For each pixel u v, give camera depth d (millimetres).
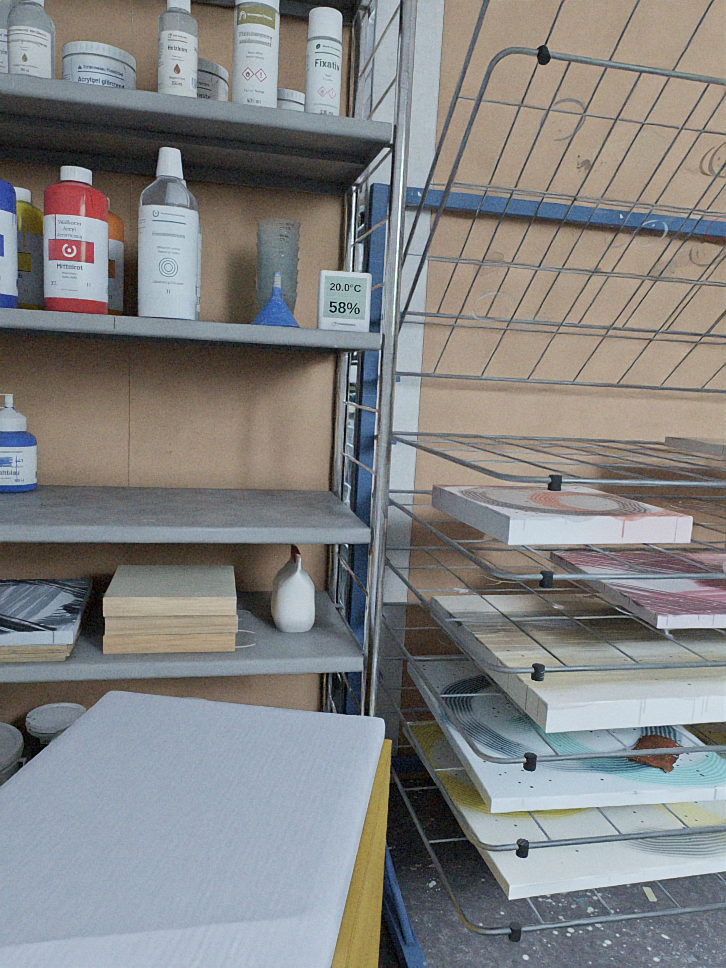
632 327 1677
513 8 1517
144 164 1398
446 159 1535
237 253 1477
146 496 1386
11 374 1424
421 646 1686
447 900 1340
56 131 1200
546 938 1261
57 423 1454
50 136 1275
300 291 1513
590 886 1070
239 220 1468
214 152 1317
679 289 1687
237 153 1268
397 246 1142
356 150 1260
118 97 1035
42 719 1439
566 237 1613
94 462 1479
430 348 1587
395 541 1631
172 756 896
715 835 1183
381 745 999
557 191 1594
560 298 1631
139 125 1190
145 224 1116
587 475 1708
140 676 1163
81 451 1471
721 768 1152
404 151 1124
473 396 1623
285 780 857
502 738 1211
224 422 1520
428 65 1495
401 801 1645
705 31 1609
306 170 1402
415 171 1521
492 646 1227
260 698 1624
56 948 595
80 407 1458
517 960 1210
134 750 905
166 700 1045
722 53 1625
